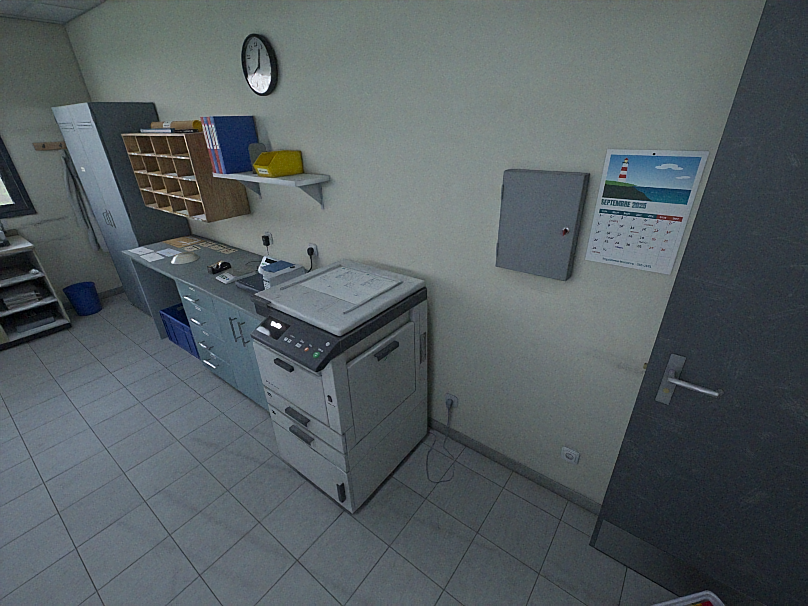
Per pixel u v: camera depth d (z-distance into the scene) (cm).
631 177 125.3
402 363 185.6
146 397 276.3
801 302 97.2
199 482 209.6
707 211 102.0
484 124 149.0
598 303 147.9
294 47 193.9
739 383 112.4
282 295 171.8
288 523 186.9
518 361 181.6
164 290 341.1
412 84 161.4
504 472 210.2
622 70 116.7
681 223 121.7
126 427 249.4
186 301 264.6
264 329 160.1
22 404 273.0
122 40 299.8
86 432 246.2
